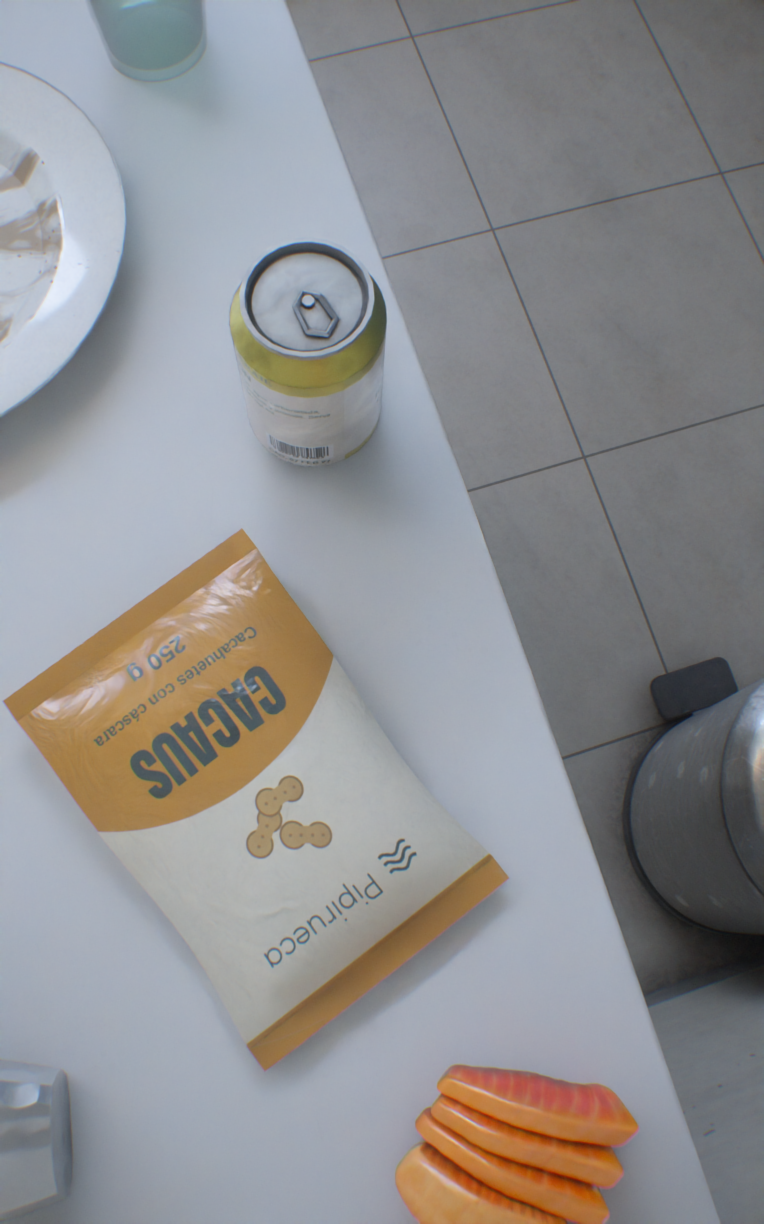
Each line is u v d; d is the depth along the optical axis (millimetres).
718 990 1067
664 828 1080
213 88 613
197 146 603
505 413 1365
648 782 1157
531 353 1387
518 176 1456
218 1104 474
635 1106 476
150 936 493
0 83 590
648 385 1377
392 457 555
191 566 521
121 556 540
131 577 537
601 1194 442
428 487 551
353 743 492
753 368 1386
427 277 1414
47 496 547
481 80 1498
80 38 622
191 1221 461
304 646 506
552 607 1301
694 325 1401
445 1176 442
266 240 587
